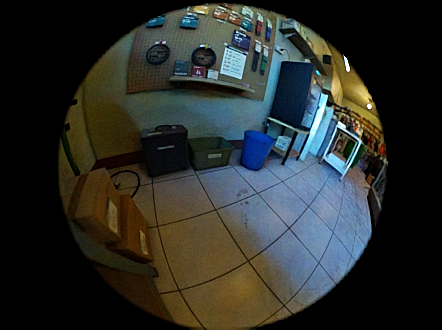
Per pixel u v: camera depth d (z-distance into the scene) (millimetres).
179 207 534
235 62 618
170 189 619
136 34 177
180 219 480
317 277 220
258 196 681
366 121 1815
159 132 569
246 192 698
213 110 833
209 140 937
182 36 344
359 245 246
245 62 642
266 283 262
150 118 633
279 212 588
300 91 700
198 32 357
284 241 432
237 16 292
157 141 555
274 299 189
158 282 216
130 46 231
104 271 100
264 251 393
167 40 325
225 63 599
